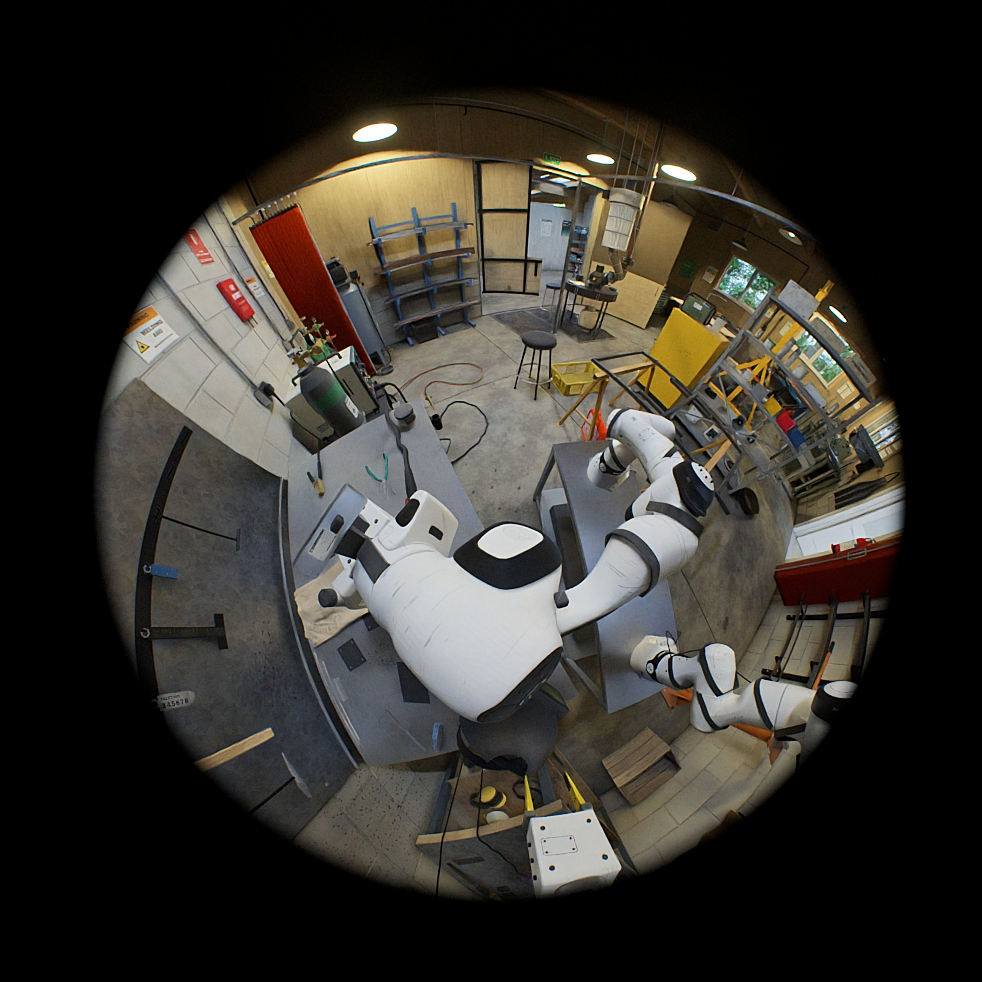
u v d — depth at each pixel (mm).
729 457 1642
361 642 479
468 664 83
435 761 555
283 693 277
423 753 334
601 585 259
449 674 82
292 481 710
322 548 135
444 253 1650
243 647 251
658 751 561
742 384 1028
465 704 74
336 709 367
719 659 255
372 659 460
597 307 3242
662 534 227
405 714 392
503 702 73
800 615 588
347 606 355
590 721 900
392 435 785
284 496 713
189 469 246
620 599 234
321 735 278
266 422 694
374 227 1085
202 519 272
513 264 2085
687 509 281
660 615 615
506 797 402
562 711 263
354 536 159
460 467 1703
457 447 1785
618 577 244
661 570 218
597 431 1635
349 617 494
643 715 863
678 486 294
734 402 2318
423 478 702
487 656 86
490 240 1758
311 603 497
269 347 740
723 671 232
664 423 502
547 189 2425
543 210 3138
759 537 1350
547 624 113
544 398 2033
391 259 1569
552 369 2048
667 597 641
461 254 1722
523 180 929
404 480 700
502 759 189
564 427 1873
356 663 446
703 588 1228
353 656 455
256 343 612
